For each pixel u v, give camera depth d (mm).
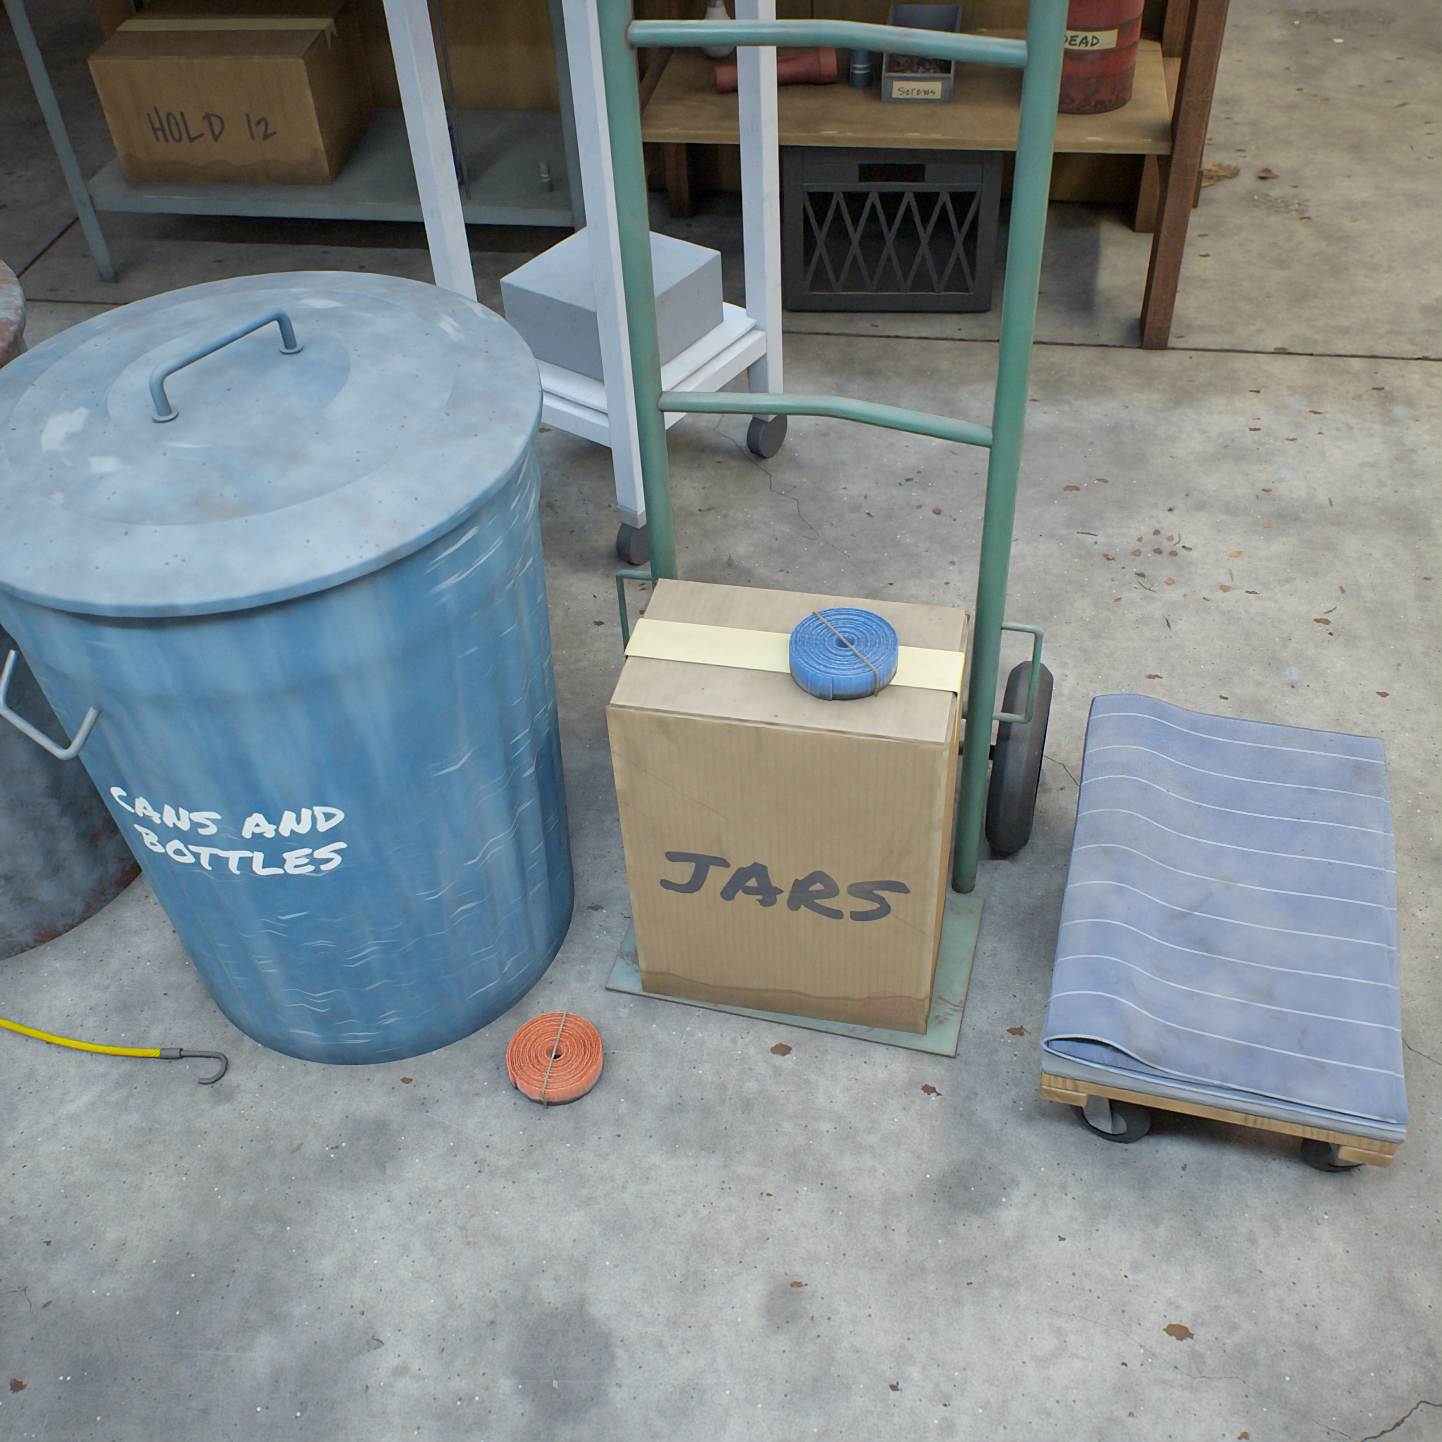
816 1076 1439
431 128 1777
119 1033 1509
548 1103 1423
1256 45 3247
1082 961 1301
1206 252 2587
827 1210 1339
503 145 2643
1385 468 2111
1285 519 2036
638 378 1261
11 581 1052
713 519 2091
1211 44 2046
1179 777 1474
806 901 1360
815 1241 1318
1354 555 1974
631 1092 1435
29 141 3153
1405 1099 1218
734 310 2066
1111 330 2413
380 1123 1422
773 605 1329
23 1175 1398
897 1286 1286
